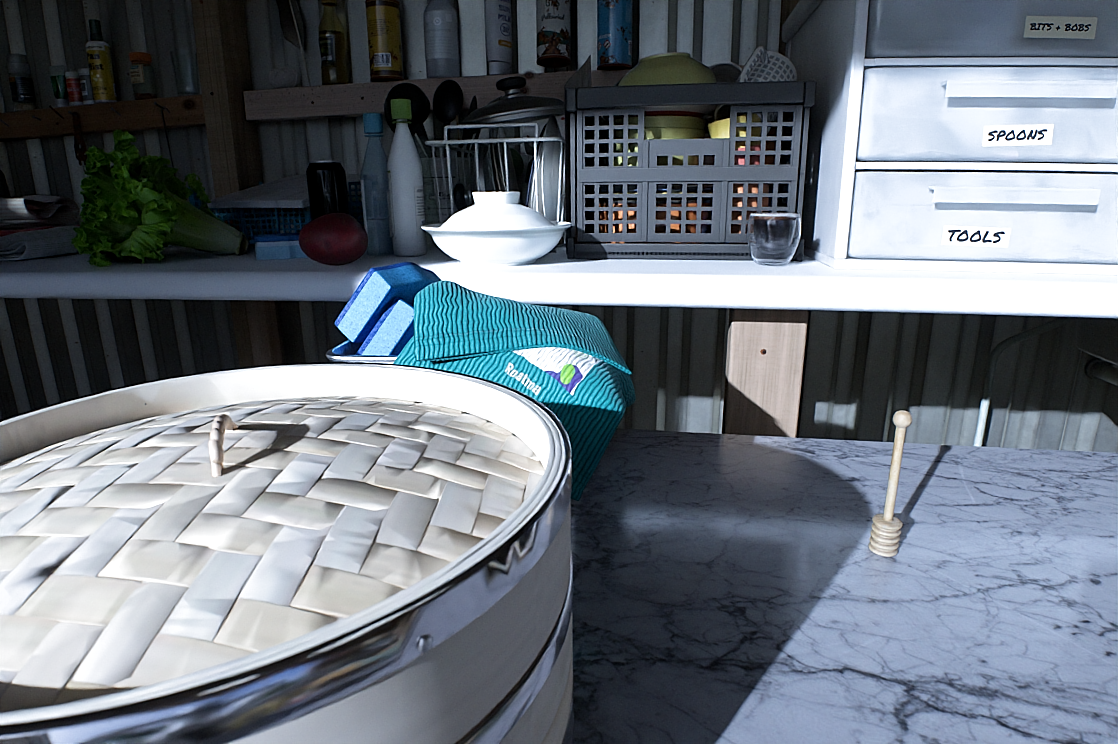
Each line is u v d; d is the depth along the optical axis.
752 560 0.444
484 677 0.156
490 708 0.160
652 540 0.473
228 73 1.303
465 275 0.744
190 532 0.169
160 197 0.882
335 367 0.332
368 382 0.333
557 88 1.237
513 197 0.807
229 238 1.010
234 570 0.158
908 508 0.511
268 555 0.164
